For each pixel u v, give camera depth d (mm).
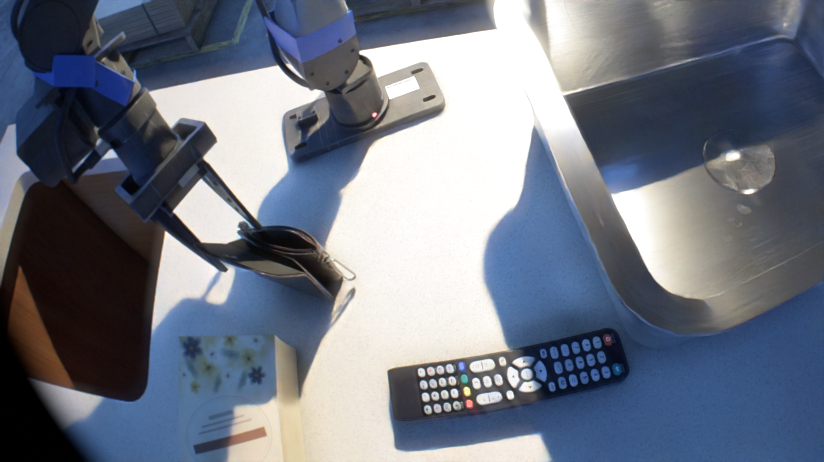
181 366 330
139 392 732
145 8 1957
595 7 519
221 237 465
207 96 604
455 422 356
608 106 577
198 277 431
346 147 548
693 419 352
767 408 350
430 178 521
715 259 448
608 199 329
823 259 289
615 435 347
